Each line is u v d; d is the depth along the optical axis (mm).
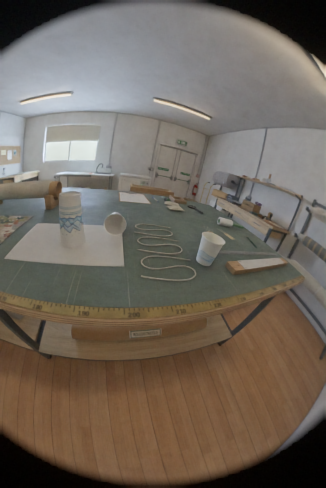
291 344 836
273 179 1955
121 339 694
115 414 406
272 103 972
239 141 2676
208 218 949
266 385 530
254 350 869
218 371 733
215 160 3779
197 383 655
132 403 497
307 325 1016
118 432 294
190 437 279
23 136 2564
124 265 368
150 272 364
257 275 432
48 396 361
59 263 314
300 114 771
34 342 483
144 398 541
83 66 863
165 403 519
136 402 508
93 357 591
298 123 992
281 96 711
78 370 609
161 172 4552
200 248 427
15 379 330
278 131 1538
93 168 3952
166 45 553
